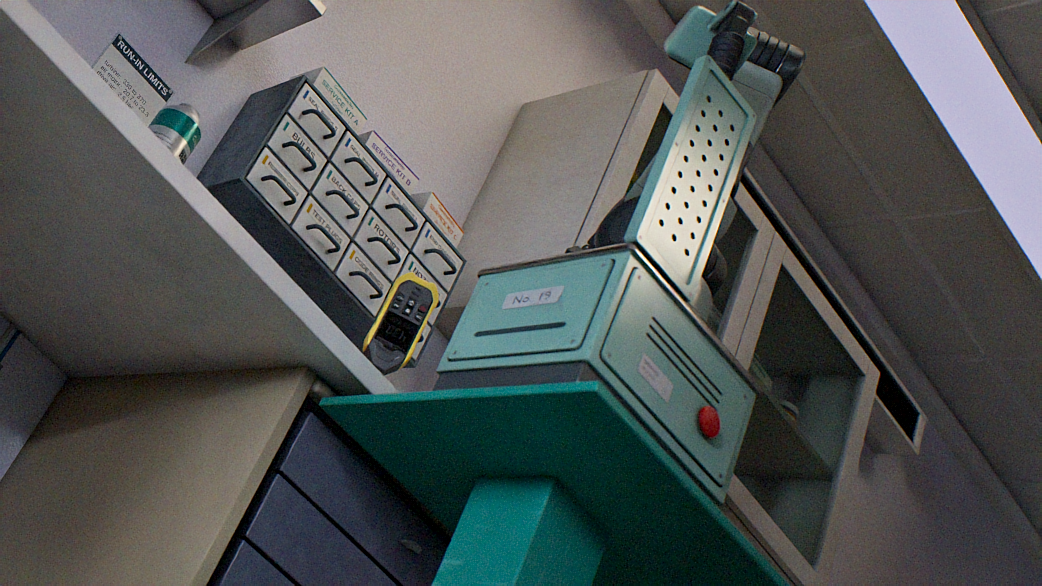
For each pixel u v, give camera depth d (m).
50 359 1.783
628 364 1.141
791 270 2.420
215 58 2.071
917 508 3.220
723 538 1.062
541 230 2.158
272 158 1.902
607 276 1.177
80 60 1.150
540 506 1.130
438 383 1.274
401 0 2.369
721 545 1.073
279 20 1.984
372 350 1.387
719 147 1.297
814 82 2.810
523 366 1.185
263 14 1.994
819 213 3.103
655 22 2.814
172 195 1.203
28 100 1.215
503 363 1.207
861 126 2.832
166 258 1.318
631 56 2.794
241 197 1.900
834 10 2.640
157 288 1.390
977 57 2.529
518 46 2.558
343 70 2.245
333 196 1.964
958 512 3.348
